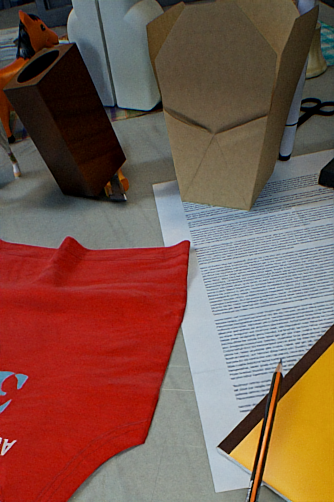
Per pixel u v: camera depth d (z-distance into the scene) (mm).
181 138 351
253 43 273
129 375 294
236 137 330
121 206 424
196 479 245
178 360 298
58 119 356
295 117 390
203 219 391
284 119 348
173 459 254
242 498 234
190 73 299
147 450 260
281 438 245
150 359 299
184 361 297
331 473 229
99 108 382
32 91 340
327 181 387
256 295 324
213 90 304
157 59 302
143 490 246
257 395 271
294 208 380
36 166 501
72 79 351
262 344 295
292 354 286
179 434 264
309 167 415
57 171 422
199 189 391
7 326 341
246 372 283
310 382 264
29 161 511
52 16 824
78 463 259
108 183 427
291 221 370
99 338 318
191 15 267
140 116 539
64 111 357
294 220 370
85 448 265
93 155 398
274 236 362
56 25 839
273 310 312
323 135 447
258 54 278
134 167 466
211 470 246
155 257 365
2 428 283
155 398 279
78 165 393
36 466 262
